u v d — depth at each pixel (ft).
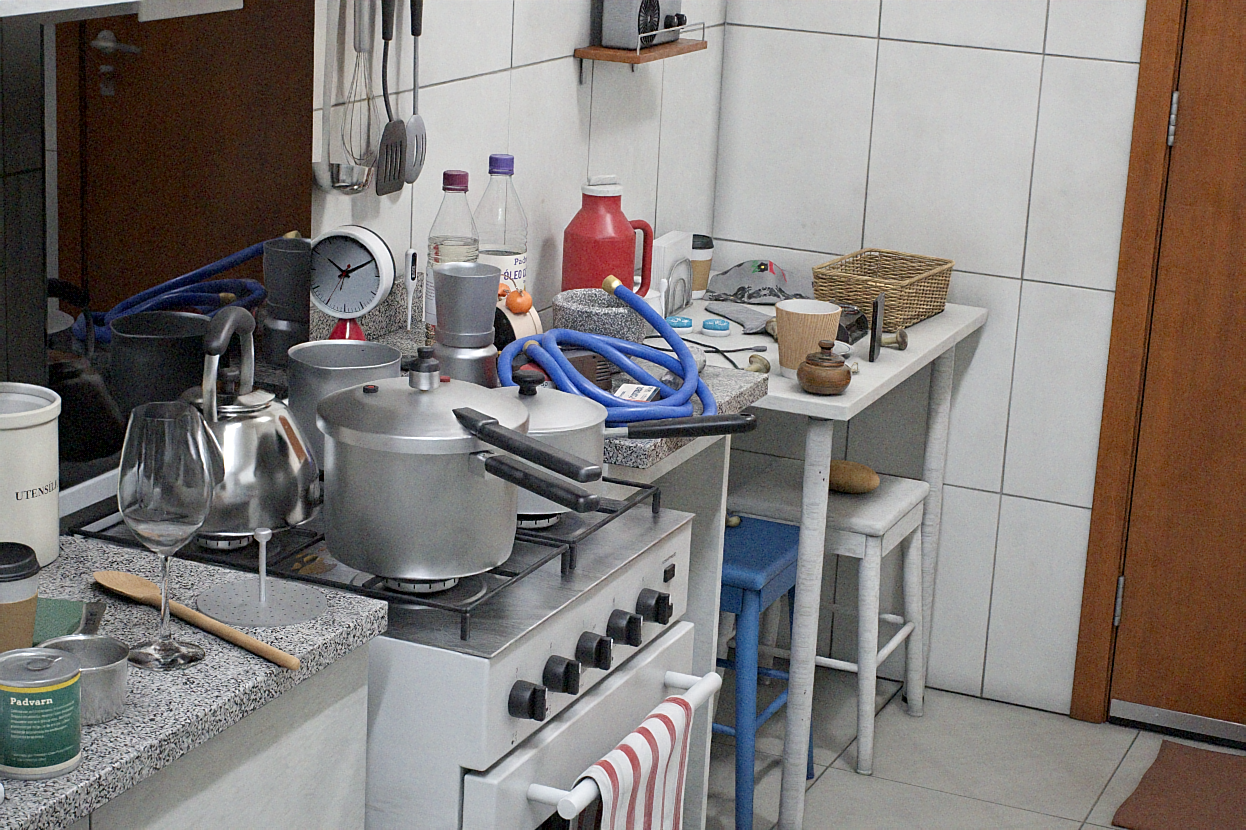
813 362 11.880
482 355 9.912
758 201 14.588
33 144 8.413
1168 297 13.708
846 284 13.354
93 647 6.613
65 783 6.070
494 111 11.726
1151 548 14.081
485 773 7.757
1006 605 14.525
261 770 7.040
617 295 10.316
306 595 7.475
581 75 12.600
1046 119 13.760
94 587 7.472
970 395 14.319
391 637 7.725
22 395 7.752
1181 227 13.589
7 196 8.325
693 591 10.883
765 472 14.024
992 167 13.952
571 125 12.595
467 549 7.856
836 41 14.163
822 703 14.516
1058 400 14.106
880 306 12.621
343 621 7.294
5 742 6.057
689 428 8.776
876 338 12.621
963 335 13.632
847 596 14.939
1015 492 14.340
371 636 7.415
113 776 6.196
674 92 13.844
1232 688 14.073
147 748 6.327
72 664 6.163
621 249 12.201
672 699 8.674
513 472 7.570
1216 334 13.644
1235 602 13.950
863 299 13.640
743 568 12.324
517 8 11.787
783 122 14.410
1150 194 13.575
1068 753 13.962
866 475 13.586
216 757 6.790
